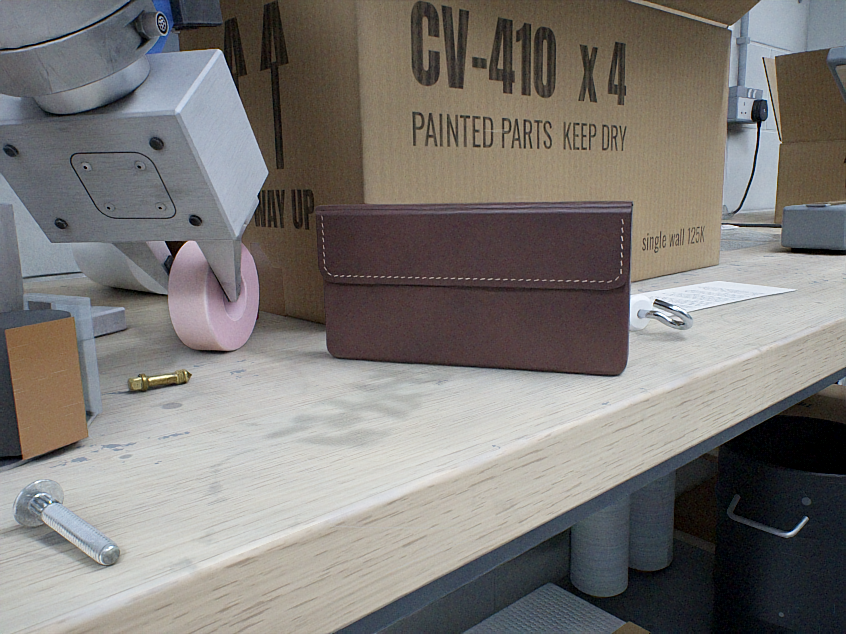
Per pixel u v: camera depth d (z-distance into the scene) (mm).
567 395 325
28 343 249
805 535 1015
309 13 457
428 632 1313
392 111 449
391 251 375
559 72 558
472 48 491
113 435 285
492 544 263
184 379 355
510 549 332
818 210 859
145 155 311
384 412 306
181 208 332
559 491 288
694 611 1303
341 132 450
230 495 227
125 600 172
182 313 398
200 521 210
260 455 261
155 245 393
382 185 451
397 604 287
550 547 1540
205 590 186
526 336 363
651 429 331
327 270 389
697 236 744
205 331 402
